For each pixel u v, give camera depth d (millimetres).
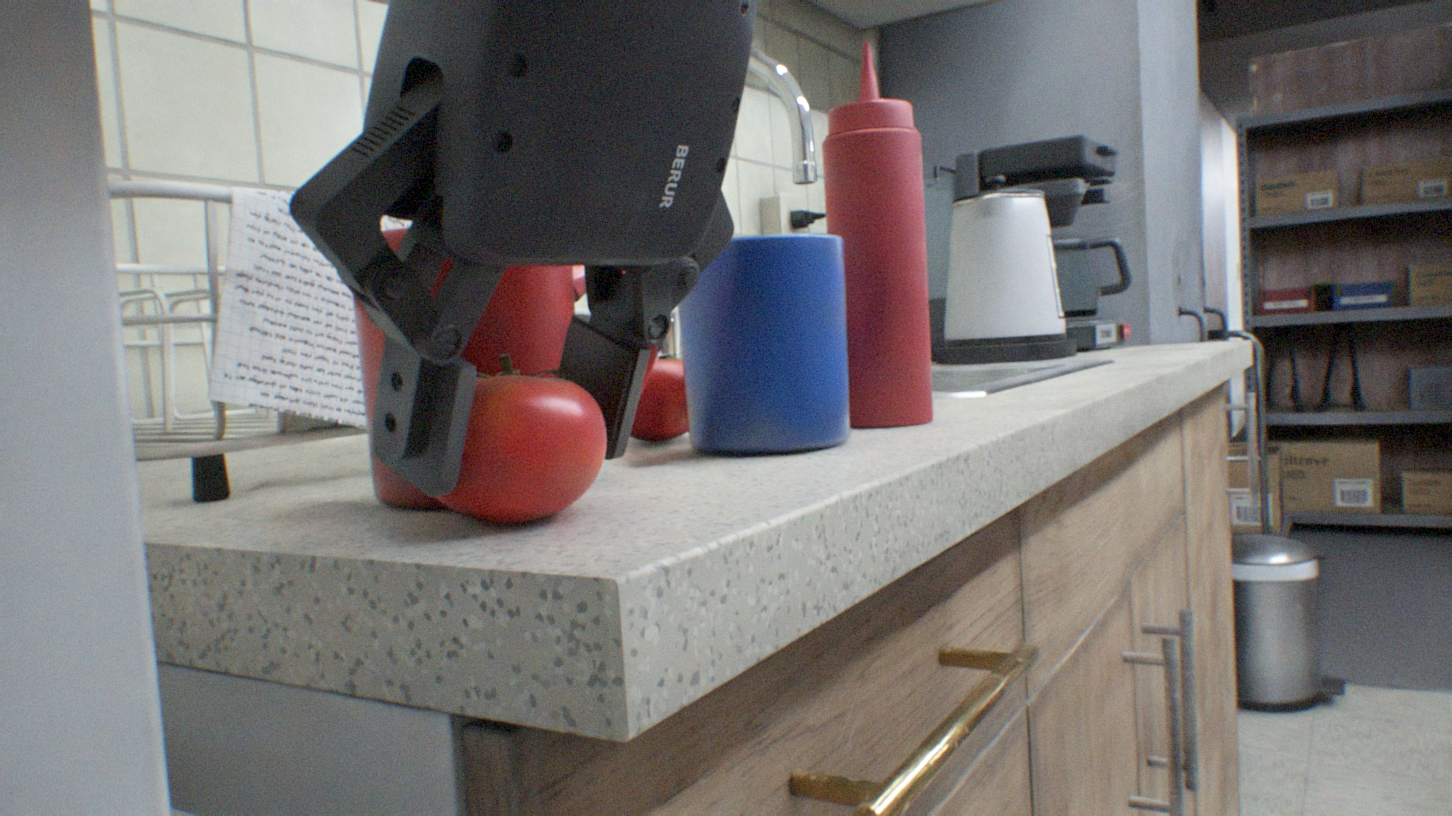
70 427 184
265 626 305
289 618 299
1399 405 4352
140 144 753
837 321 473
